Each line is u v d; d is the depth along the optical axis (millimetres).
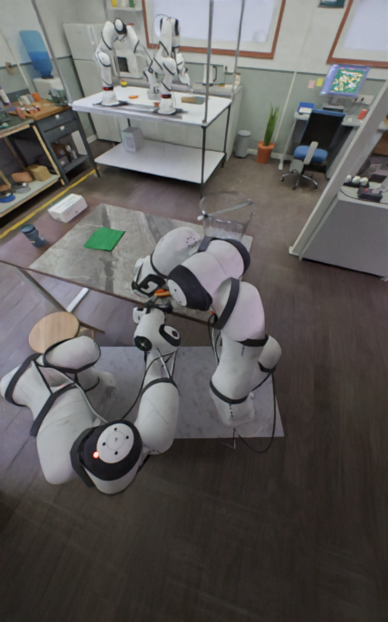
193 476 1188
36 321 1739
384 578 991
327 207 1819
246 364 487
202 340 1680
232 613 921
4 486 1142
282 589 963
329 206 1810
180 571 986
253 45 2890
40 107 2504
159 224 1356
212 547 1033
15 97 2710
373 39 2577
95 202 1490
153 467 1207
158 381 562
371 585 977
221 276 412
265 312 1855
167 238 468
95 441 377
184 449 1260
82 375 594
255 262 2224
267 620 913
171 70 2012
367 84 2837
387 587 975
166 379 574
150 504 1116
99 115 3724
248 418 807
